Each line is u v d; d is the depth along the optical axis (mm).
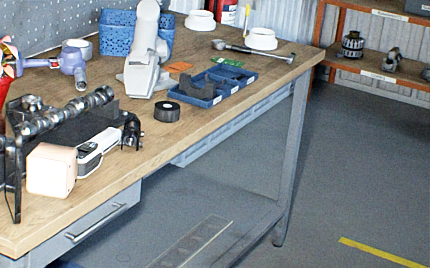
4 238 1780
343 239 3674
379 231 3774
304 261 3477
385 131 4871
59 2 2853
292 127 3344
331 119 4959
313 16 5279
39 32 2800
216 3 3787
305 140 4634
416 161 4523
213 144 4421
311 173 4256
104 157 2186
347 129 4841
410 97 5323
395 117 5093
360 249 3612
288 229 3709
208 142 4355
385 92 5396
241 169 4218
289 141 3370
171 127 2409
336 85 5519
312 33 5332
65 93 2567
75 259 2968
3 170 1991
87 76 2721
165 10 3530
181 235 3191
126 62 2295
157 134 2354
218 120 2523
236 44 3196
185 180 3615
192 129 2411
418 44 5214
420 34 5189
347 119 4984
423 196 4143
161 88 2671
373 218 3881
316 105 5146
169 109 2434
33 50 2798
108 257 3001
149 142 2300
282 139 4615
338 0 4893
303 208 3903
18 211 1815
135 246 3087
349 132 4803
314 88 5424
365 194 4100
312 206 3930
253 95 2718
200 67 2912
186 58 2986
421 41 5193
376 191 4142
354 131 4824
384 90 5395
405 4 4773
